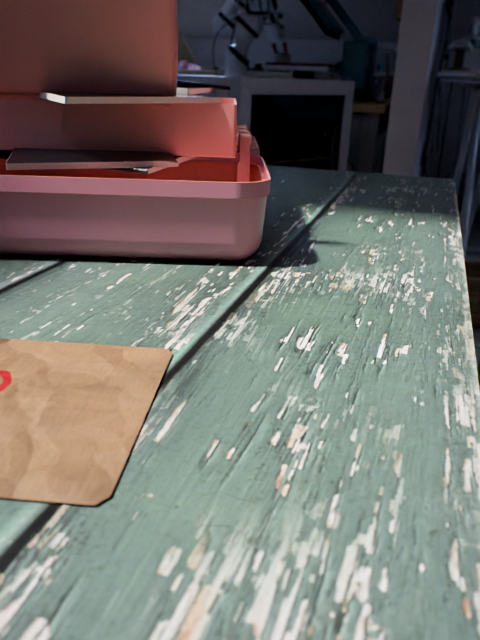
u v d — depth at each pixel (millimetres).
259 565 213
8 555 214
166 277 507
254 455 274
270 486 254
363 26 4104
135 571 209
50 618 190
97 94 548
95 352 364
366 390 335
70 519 232
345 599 201
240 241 531
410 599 201
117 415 299
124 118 584
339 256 583
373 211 785
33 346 369
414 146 2010
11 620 189
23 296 454
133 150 595
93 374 339
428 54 1905
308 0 2179
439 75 2354
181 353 371
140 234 527
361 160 2247
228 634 187
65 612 192
